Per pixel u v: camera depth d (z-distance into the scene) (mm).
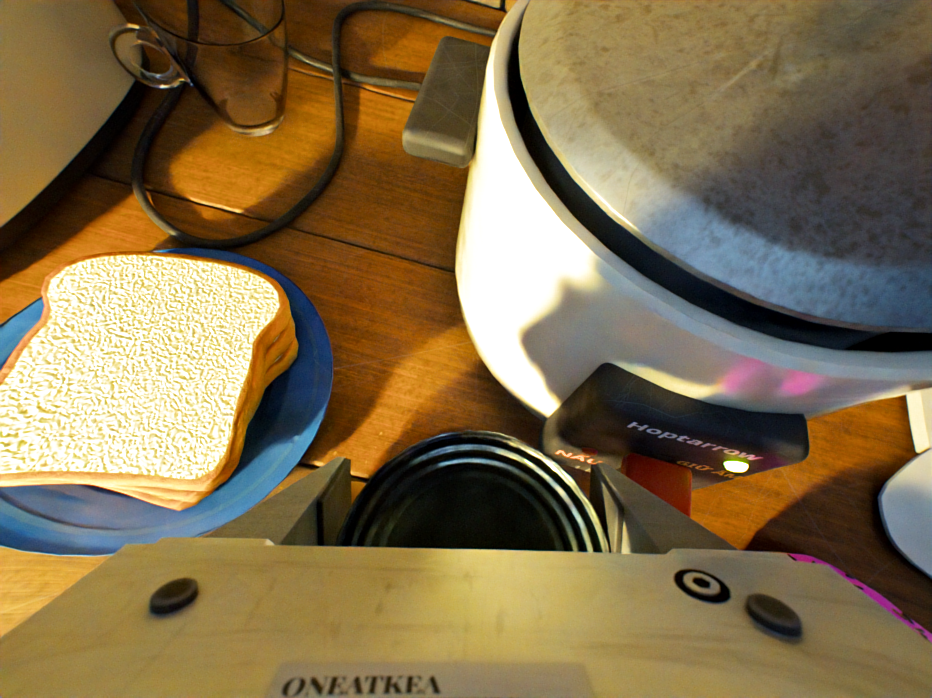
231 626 71
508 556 89
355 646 68
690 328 153
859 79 155
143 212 336
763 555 106
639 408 183
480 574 84
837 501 306
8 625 240
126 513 247
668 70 160
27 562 248
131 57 358
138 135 363
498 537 154
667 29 167
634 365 183
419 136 209
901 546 293
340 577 82
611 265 156
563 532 153
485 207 207
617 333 174
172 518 247
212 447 223
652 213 148
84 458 216
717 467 210
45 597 243
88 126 331
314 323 298
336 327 316
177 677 64
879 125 151
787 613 74
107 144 346
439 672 63
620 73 161
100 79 335
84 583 83
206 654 67
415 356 314
